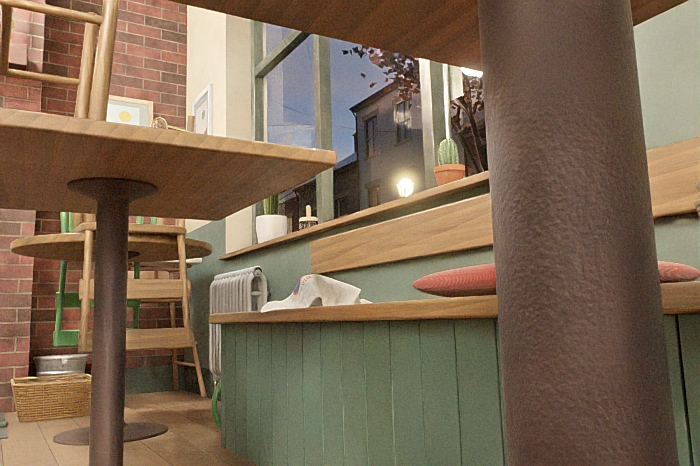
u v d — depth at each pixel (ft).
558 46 0.775
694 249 3.530
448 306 3.306
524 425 0.760
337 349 4.584
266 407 5.690
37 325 11.347
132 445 6.941
